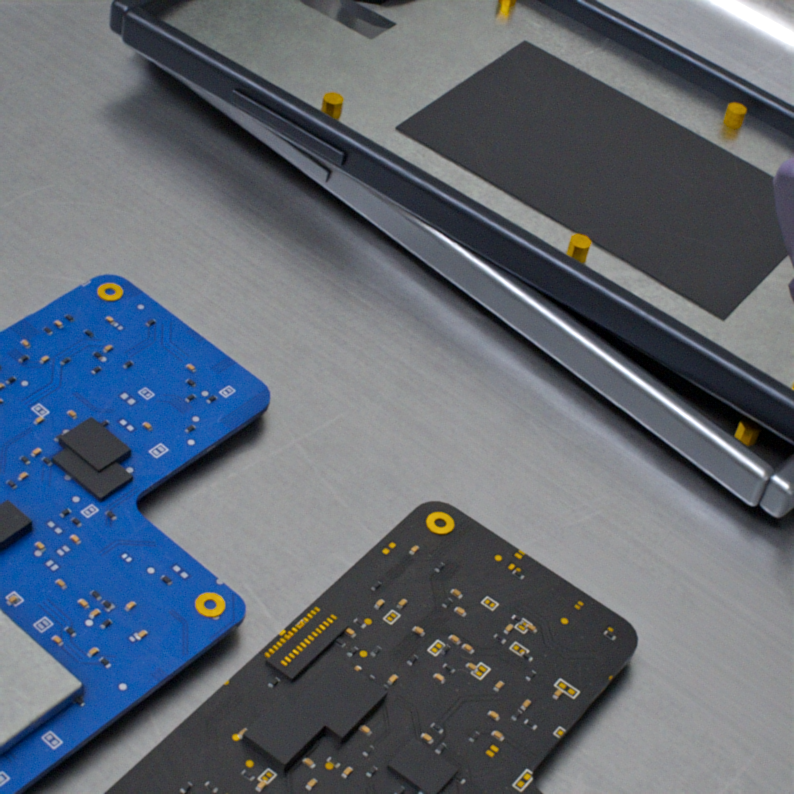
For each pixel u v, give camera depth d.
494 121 0.308
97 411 0.259
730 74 0.324
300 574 0.249
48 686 0.222
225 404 0.264
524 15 0.335
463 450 0.270
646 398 0.272
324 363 0.279
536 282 0.282
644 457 0.275
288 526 0.255
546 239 0.288
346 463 0.265
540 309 0.281
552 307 0.281
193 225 0.297
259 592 0.245
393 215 0.295
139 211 0.298
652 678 0.245
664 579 0.258
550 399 0.281
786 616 0.257
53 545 0.241
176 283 0.287
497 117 0.309
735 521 0.269
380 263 0.298
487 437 0.273
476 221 0.283
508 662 0.239
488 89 0.315
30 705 0.219
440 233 0.290
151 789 0.216
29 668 0.223
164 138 0.313
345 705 0.228
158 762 0.219
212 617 0.236
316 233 0.301
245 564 0.248
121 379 0.265
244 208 0.302
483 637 0.241
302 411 0.271
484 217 0.283
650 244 0.291
